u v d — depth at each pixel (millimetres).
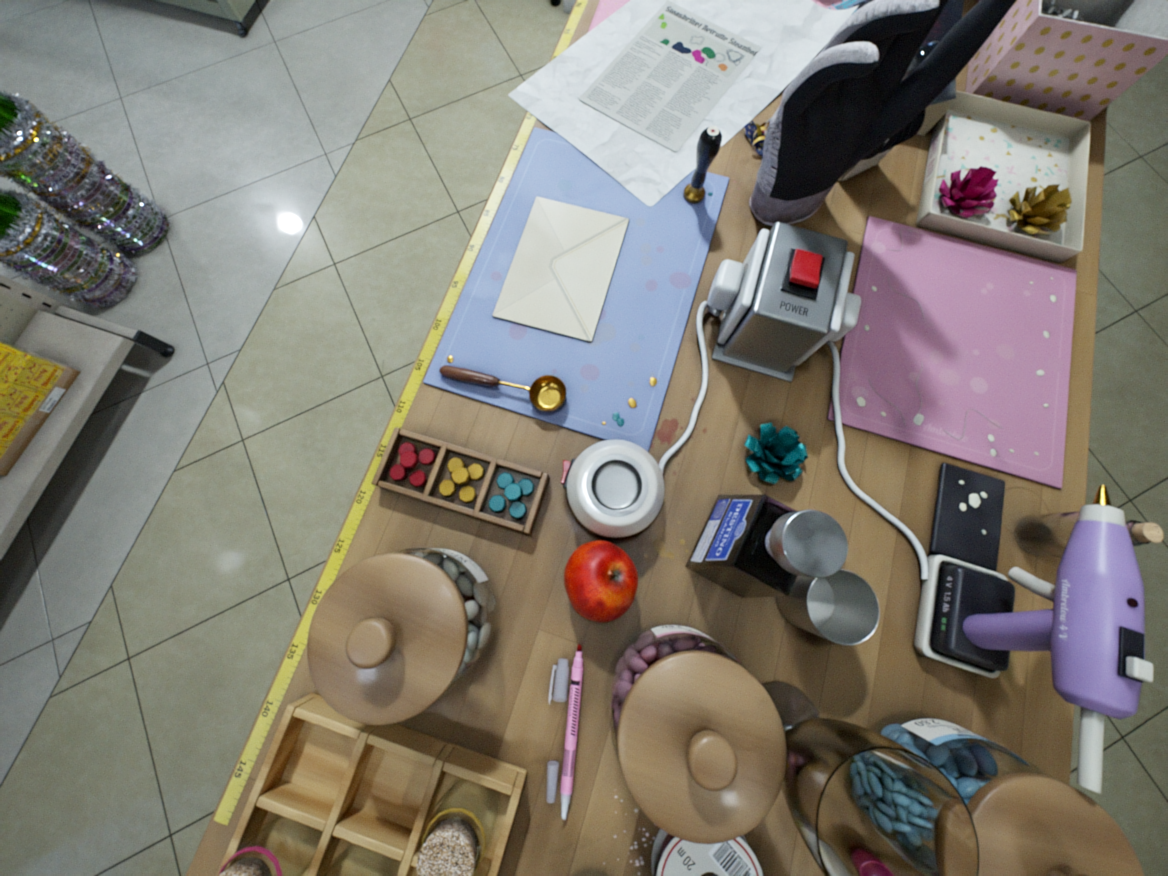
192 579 1311
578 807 402
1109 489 1360
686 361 505
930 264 529
